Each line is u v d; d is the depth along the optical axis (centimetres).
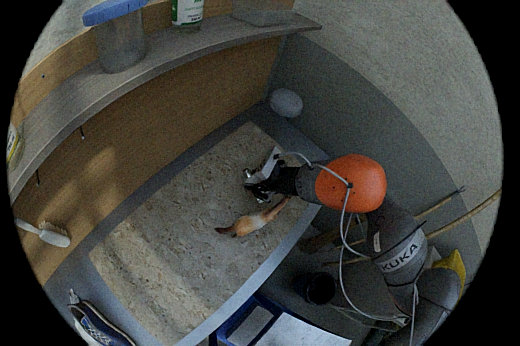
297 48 66.3
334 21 48.3
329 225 130.0
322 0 44.9
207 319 40.3
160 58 20.5
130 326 30.8
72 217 32.1
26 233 14.6
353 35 47.4
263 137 78.3
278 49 68.5
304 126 91.7
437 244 60.2
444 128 39.6
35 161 9.8
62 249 30.7
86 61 17.5
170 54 21.3
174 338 33.5
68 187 27.4
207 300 43.7
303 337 42.7
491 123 19.8
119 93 17.6
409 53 36.8
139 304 36.7
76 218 33.9
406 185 65.1
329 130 82.2
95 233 43.3
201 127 65.1
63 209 27.8
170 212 55.2
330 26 50.7
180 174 62.4
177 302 41.0
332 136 83.0
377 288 78.0
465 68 21.9
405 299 23.3
